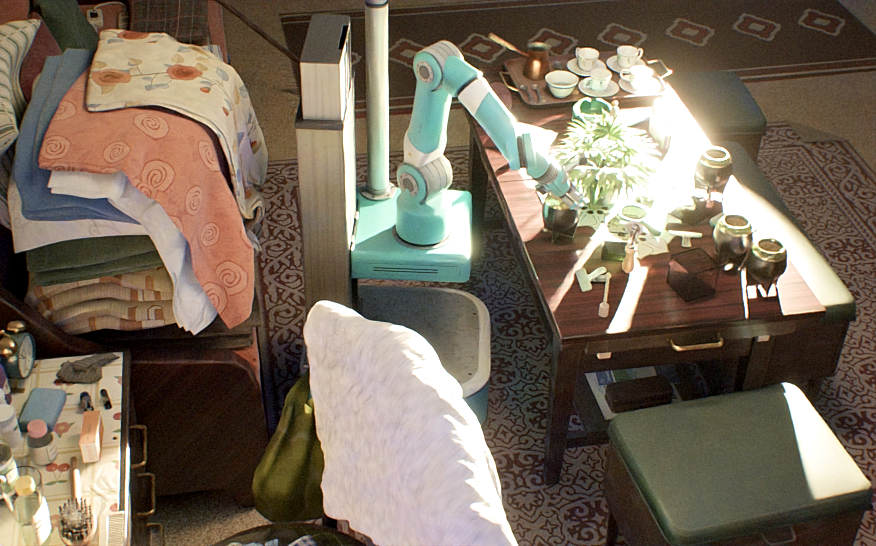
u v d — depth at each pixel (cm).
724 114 369.0
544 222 284.5
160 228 243.3
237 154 265.0
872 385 334.9
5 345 236.7
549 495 299.6
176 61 264.5
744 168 344.6
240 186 266.2
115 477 226.2
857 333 352.7
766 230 289.1
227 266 255.7
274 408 321.6
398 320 313.4
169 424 273.5
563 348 258.0
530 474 305.0
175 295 251.6
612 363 280.0
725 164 292.7
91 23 399.5
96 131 241.1
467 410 197.6
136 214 241.4
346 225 273.6
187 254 251.8
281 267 370.8
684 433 258.6
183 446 278.3
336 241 275.9
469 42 495.1
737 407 265.8
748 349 285.6
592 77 336.0
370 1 269.4
